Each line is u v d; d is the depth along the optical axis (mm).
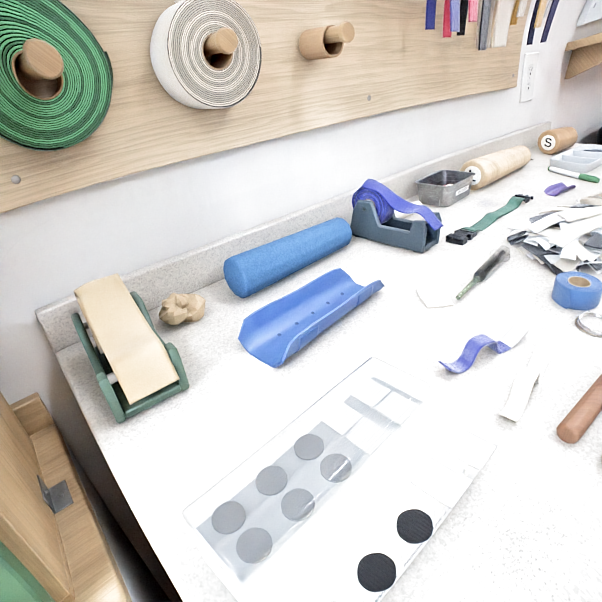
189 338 505
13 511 299
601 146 1061
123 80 454
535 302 491
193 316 529
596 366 383
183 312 519
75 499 433
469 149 972
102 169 475
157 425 384
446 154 952
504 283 536
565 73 1238
